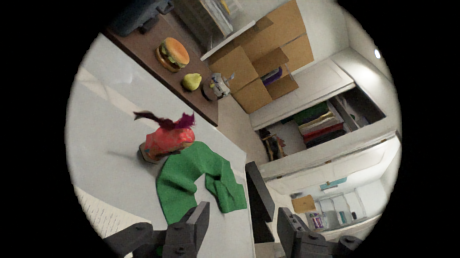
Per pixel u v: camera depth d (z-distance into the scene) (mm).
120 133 266
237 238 433
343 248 58
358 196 3875
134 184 252
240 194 541
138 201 245
